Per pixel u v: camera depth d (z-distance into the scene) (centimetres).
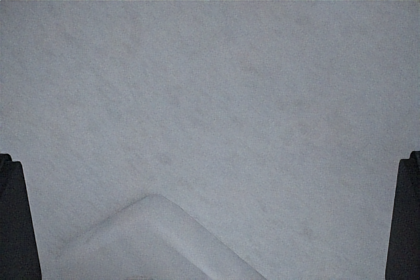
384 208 15.5
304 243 18.1
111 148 19.3
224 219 19.2
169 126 17.2
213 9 13.5
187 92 15.8
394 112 13.2
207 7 13.6
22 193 13.3
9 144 22.2
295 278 19.7
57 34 16.6
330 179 15.7
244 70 14.4
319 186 16.0
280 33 13.1
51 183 22.9
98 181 21.2
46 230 26.1
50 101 19.0
